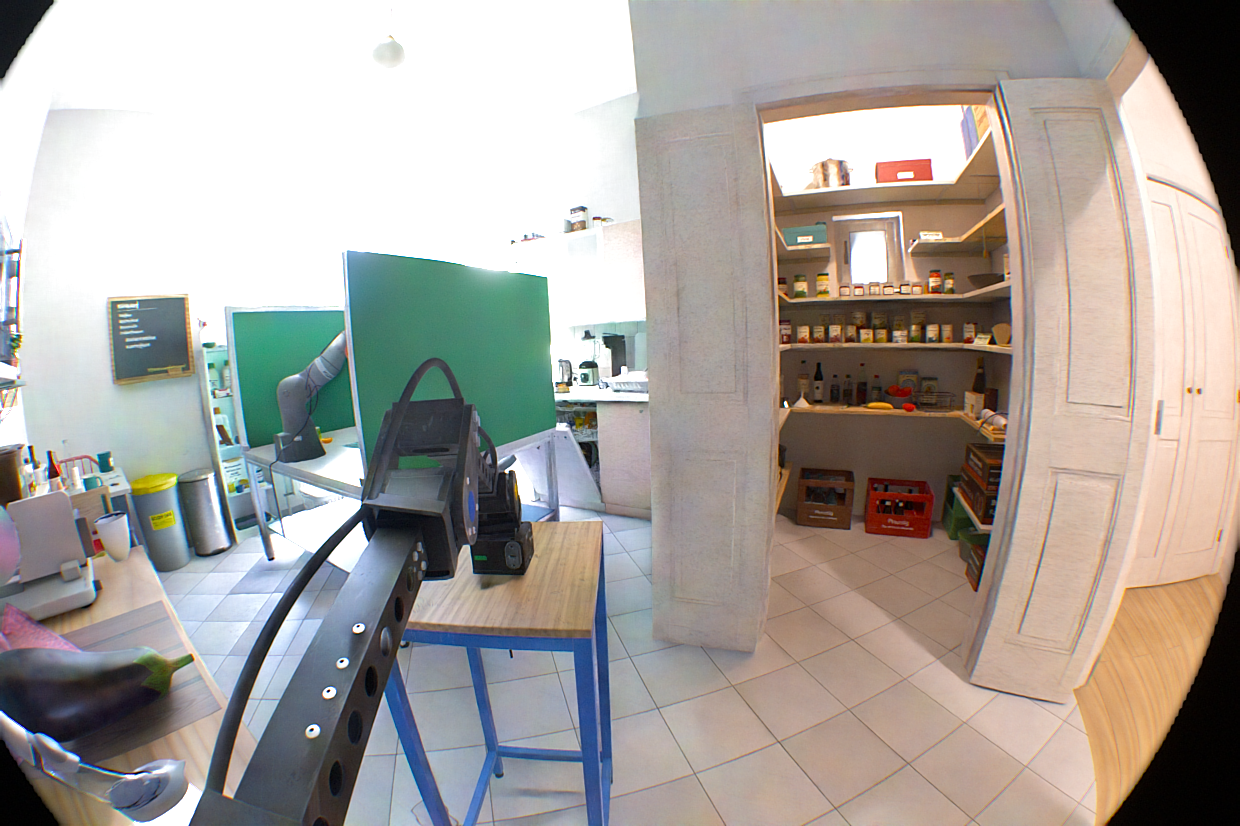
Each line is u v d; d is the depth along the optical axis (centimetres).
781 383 278.1
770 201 144.3
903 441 257.8
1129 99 78.6
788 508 304.8
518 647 60.1
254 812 9.5
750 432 148.0
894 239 244.8
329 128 313.9
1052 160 80.5
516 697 146.2
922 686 122.7
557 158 359.1
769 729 121.2
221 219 270.7
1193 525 88.9
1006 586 107.1
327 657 17.9
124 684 28.0
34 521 42.8
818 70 120.9
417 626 61.0
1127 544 74.0
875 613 171.9
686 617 167.7
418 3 189.5
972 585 171.8
